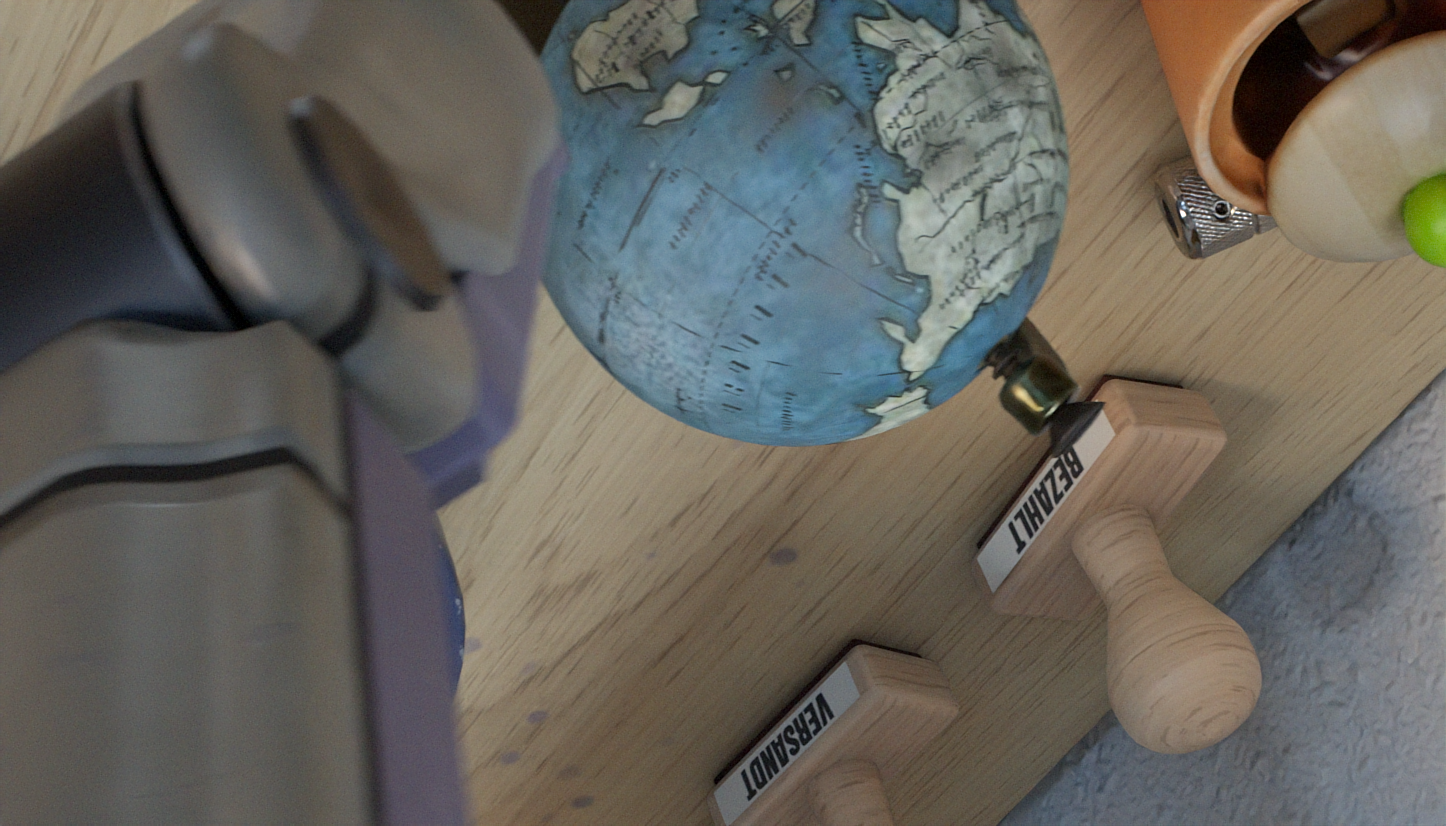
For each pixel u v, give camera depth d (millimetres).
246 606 52
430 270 68
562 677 569
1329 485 614
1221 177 440
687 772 618
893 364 231
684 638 573
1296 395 579
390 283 65
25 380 60
